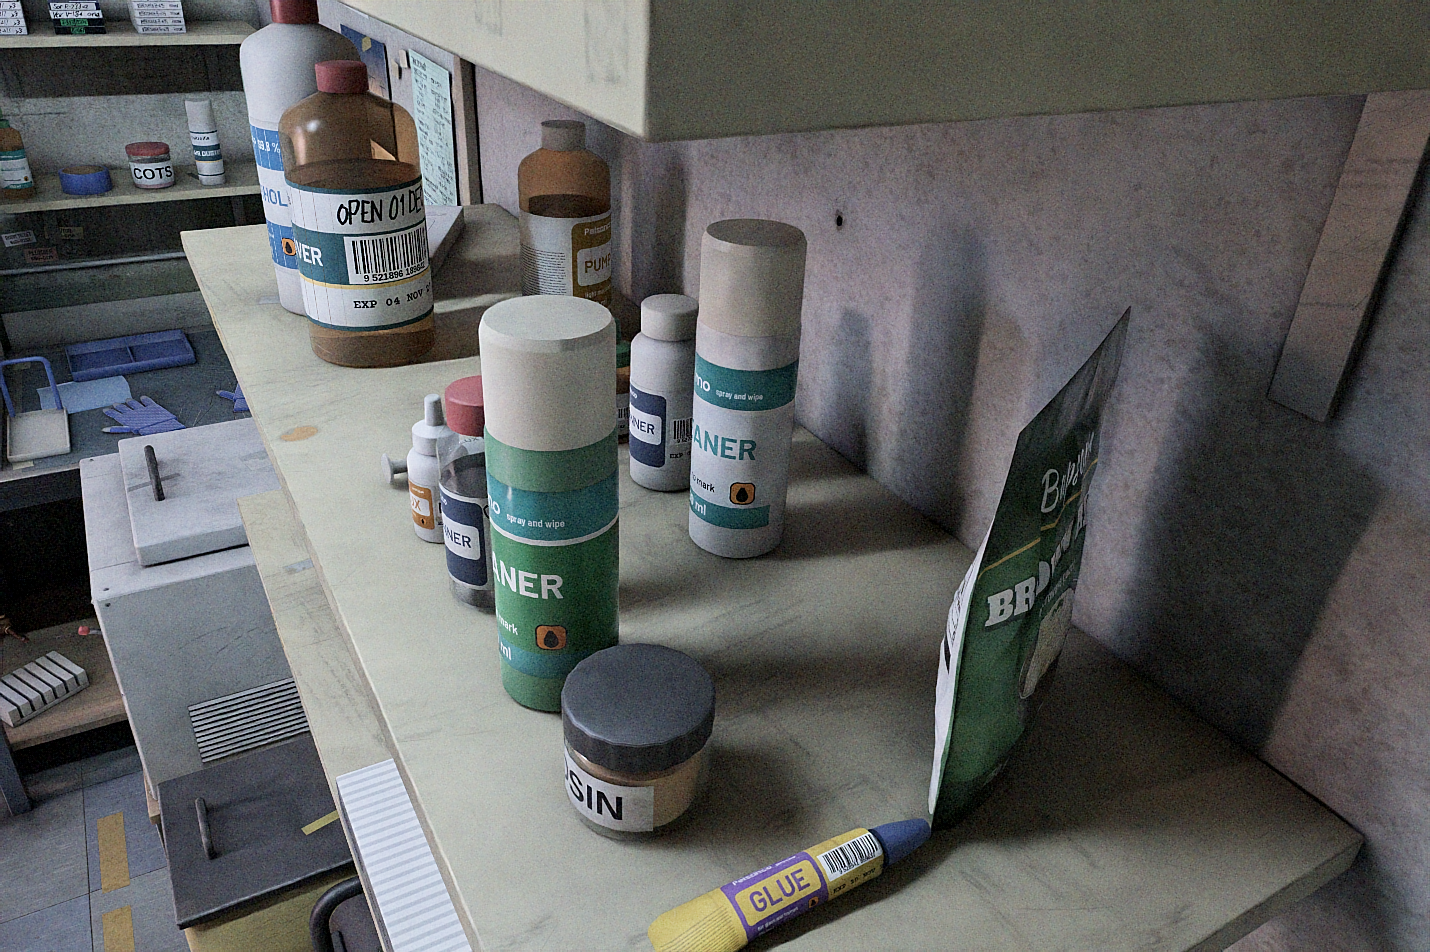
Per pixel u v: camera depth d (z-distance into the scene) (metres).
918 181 0.549
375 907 0.673
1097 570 0.498
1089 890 0.375
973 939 0.355
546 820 0.391
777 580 0.536
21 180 2.028
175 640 1.550
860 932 0.355
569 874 0.370
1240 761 0.436
